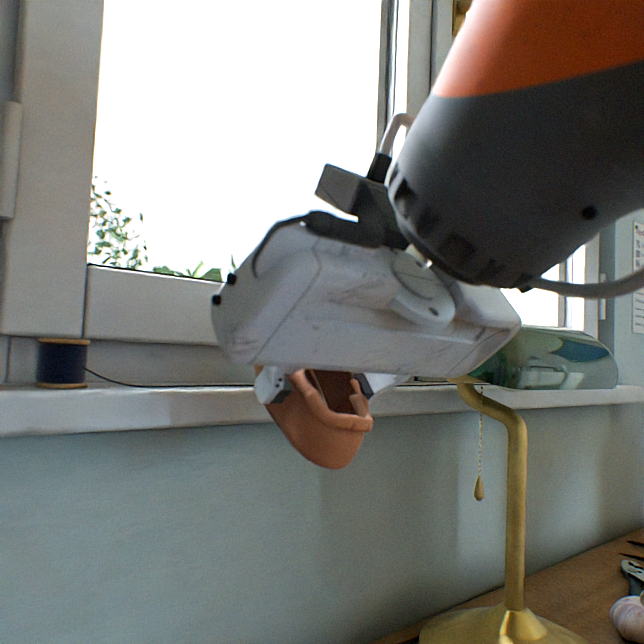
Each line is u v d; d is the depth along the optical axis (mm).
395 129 352
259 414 452
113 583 419
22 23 399
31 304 397
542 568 823
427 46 689
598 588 739
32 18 400
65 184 413
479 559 721
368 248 281
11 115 383
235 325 273
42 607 387
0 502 372
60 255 410
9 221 390
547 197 231
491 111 225
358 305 288
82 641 404
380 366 345
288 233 251
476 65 228
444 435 679
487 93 225
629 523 1026
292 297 263
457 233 251
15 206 391
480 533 724
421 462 650
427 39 689
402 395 564
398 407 560
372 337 317
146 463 437
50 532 391
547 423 839
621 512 1004
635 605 599
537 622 531
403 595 627
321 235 262
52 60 409
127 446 428
